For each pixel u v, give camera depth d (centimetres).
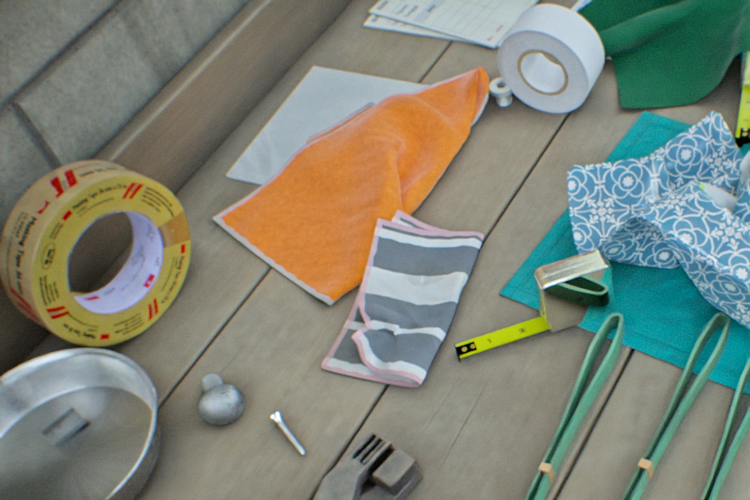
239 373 72.7
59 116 75.4
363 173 81.0
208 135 86.7
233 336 74.9
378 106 87.2
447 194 81.0
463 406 68.3
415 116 85.0
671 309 70.8
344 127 87.0
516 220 78.3
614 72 87.5
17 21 70.2
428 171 80.9
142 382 68.9
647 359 68.7
